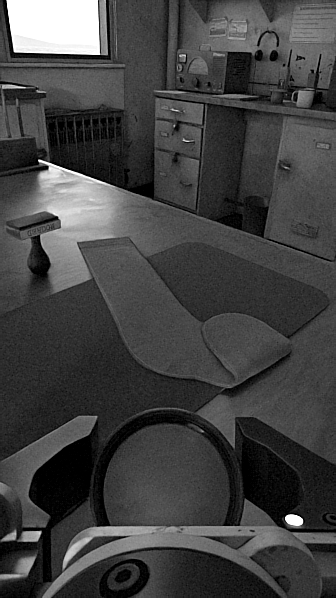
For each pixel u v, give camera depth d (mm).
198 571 67
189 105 2622
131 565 68
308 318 426
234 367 337
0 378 333
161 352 366
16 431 288
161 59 3095
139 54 2938
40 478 133
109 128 2983
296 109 2140
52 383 331
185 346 375
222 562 71
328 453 285
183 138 2748
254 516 244
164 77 3183
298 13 2424
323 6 2320
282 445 150
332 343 394
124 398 319
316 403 325
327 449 287
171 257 541
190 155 2779
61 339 381
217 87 2628
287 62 2571
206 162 2756
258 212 2631
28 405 310
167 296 450
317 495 117
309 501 114
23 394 319
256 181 3029
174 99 2926
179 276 496
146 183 3487
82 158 2757
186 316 417
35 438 284
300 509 110
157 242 587
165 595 62
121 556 72
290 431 300
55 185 809
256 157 2959
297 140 2208
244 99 2414
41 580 101
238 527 84
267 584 73
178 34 3052
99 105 2855
